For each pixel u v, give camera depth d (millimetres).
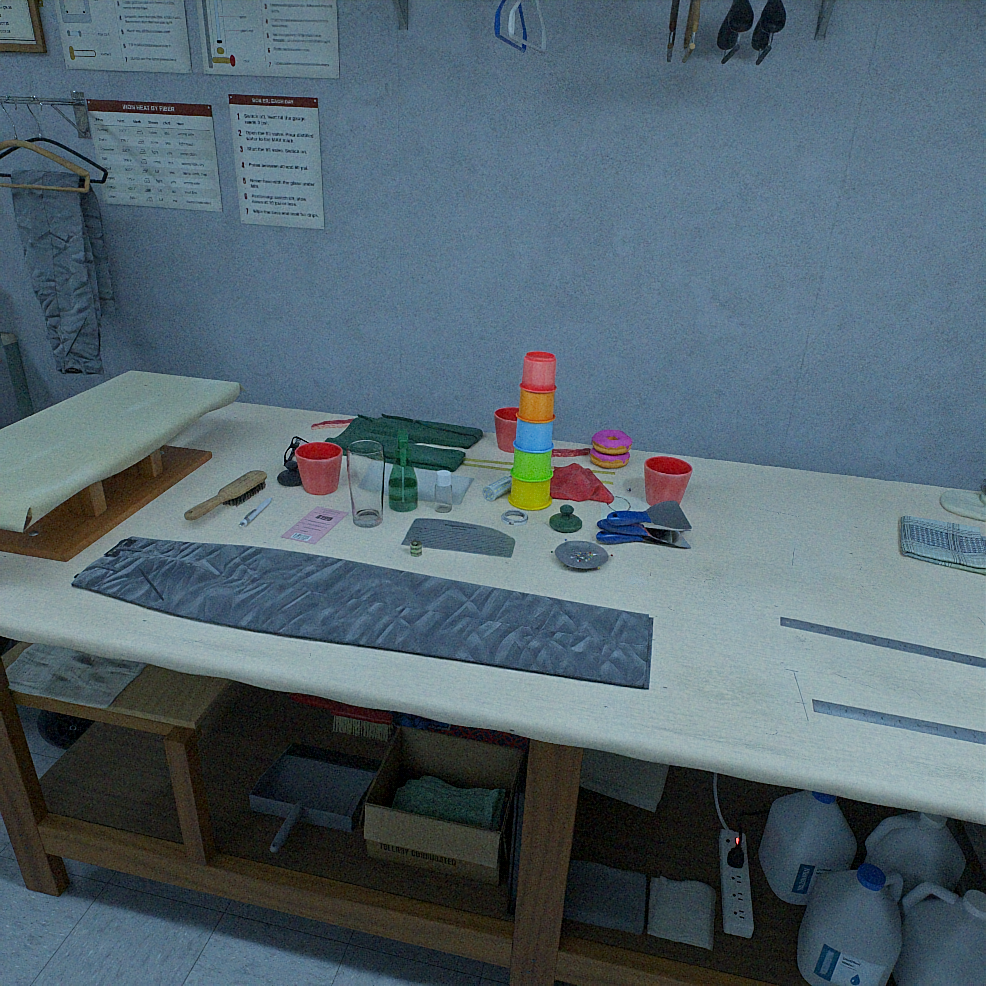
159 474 1775
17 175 2284
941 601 1459
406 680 1196
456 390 2492
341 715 1950
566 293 2282
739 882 1582
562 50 2015
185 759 1473
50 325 2448
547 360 1601
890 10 1830
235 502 1707
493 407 2489
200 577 1407
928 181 1960
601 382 2374
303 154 2273
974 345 2099
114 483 1725
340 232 2353
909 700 1200
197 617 1309
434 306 2388
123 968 1648
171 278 2545
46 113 2397
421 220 2284
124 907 1772
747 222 2093
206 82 2250
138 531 1575
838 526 1719
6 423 2103
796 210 2054
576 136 2095
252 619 1307
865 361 2179
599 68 2014
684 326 2247
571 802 1298
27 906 1765
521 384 1662
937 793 1035
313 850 1652
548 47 2019
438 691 1177
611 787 1808
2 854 1883
